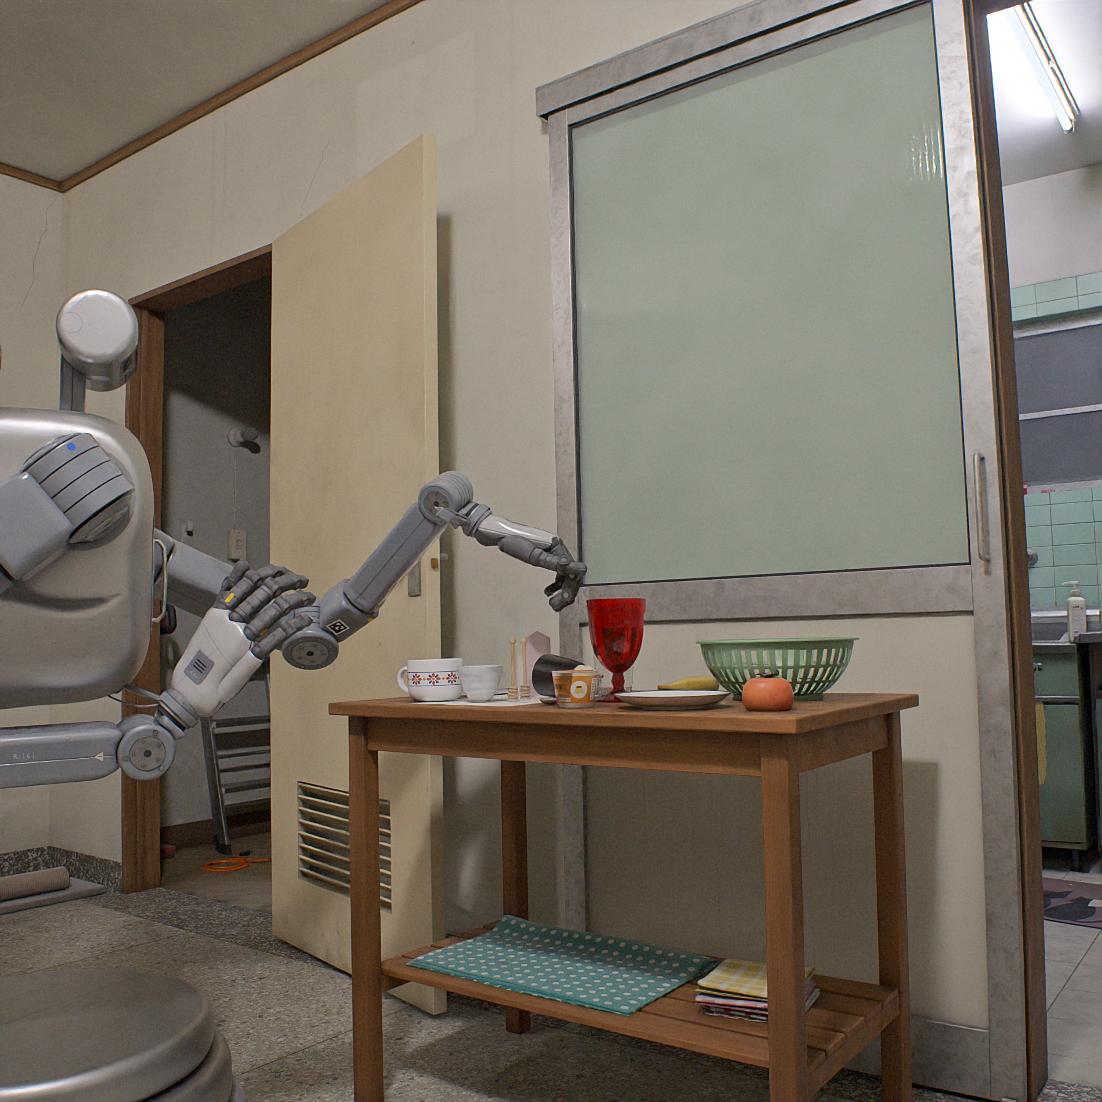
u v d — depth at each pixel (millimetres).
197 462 4355
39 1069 1306
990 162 1912
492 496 2550
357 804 1854
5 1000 1567
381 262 2520
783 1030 1355
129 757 1393
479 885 2510
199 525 4344
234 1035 2160
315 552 2731
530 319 2509
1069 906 2978
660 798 2184
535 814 2421
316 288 2787
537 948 1946
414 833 2313
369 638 2496
